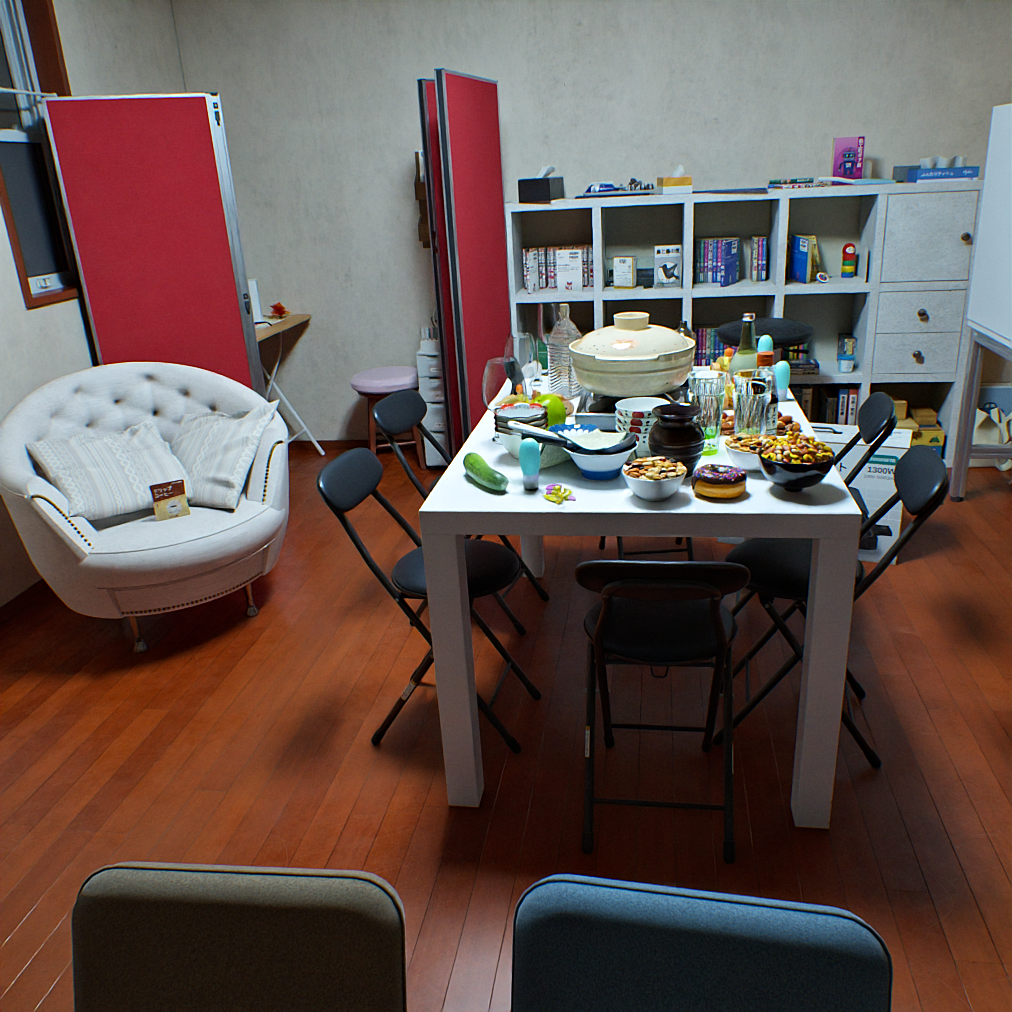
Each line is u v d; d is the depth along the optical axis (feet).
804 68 11.535
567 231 12.752
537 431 5.720
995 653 7.658
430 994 4.771
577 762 6.589
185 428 9.148
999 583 8.880
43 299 9.869
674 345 6.507
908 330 11.613
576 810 6.094
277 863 5.768
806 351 10.832
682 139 12.094
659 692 7.402
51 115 9.712
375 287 13.557
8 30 9.937
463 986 4.807
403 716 7.282
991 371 12.584
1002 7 10.925
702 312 12.879
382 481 12.988
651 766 6.495
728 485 5.169
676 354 6.425
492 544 6.898
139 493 8.218
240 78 12.708
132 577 7.757
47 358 10.013
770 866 5.503
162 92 12.293
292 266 13.638
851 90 11.544
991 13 10.968
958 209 10.976
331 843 5.919
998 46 11.089
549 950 3.392
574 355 6.660
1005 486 11.396
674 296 11.924
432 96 10.547
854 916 3.237
